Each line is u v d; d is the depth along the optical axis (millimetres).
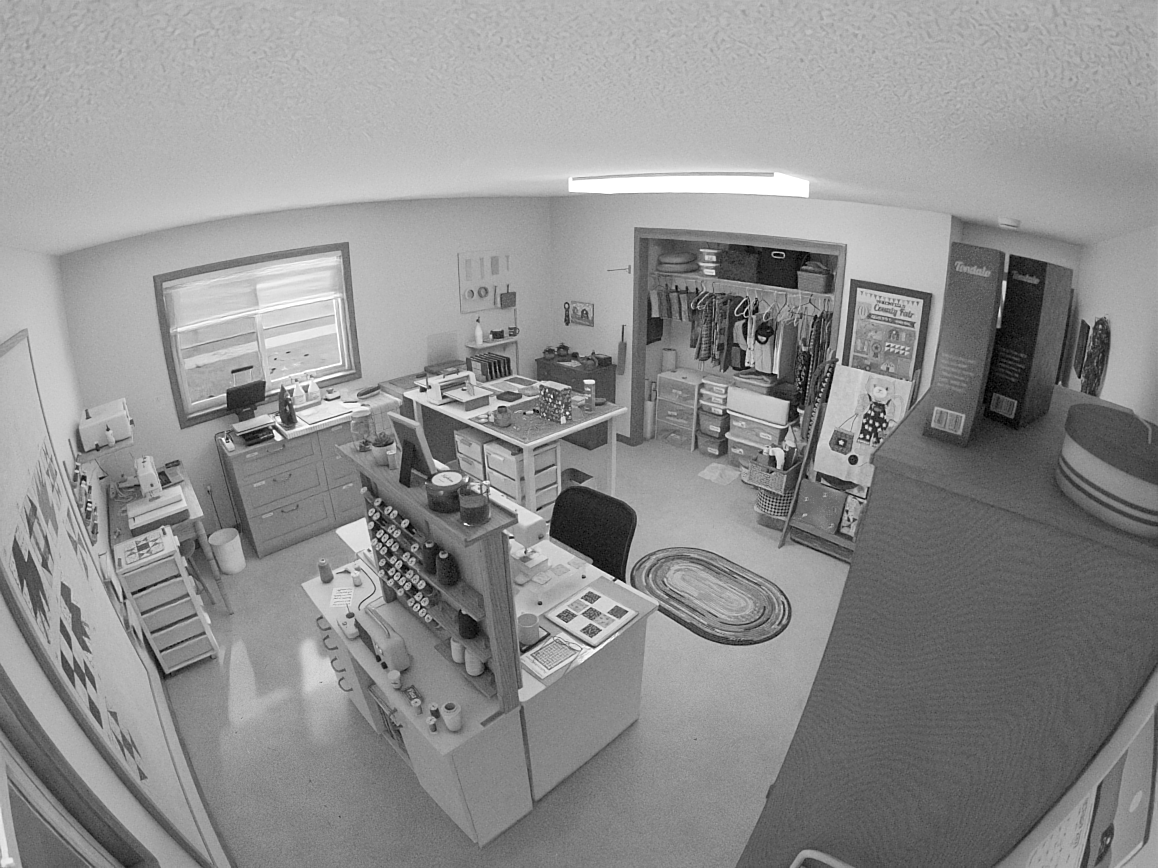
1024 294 817
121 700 1268
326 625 2179
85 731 834
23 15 121
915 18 345
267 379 3884
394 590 2183
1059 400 1087
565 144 1474
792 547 3844
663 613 3222
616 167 2192
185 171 1037
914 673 828
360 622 1850
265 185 1733
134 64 331
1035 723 661
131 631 2098
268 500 3565
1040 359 857
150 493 2667
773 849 1206
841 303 3665
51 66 229
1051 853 510
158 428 3256
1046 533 619
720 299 4618
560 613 2132
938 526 748
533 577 2230
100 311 2714
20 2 103
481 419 3615
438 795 1849
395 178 2230
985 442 833
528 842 1858
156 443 3267
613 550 2465
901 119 765
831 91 677
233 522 3876
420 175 2206
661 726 2440
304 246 3742
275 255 3584
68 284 2470
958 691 768
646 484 4793
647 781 2147
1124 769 432
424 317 4728
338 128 947
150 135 617
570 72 689
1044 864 507
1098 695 568
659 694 2635
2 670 513
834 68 561
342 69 563
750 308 4988
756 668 2770
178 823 1121
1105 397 1516
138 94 419
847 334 3686
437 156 1601
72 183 714
